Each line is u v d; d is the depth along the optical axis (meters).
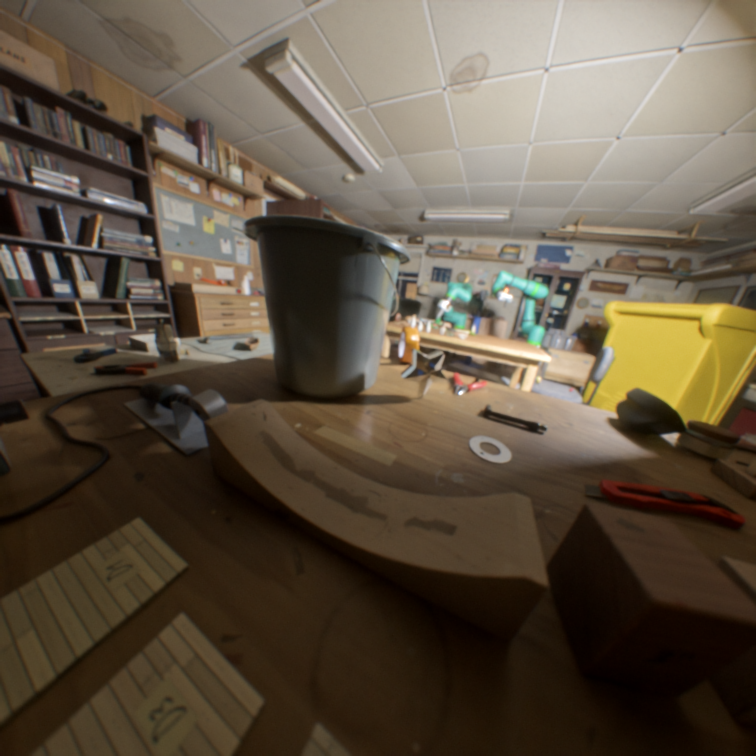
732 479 0.272
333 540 0.153
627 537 0.110
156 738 0.072
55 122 1.116
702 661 0.086
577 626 0.114
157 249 1.649
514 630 0.112
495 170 2.038
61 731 0.069
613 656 0.096
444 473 0.247
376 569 0.143
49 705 0.075
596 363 1.598
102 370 0.385
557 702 0.096
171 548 0.138
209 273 2.241
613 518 0.121
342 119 1.591
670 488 0.258
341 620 0.119
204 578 0.126
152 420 0.255
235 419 0.197
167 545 0.136
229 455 0.179
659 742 0.085
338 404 0.371
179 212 1.879
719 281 2.642
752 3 0.686
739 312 1.268
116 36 1.105
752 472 0.262
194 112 1.677
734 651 0.081
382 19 0.969
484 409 0.405
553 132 1.483
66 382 0.343
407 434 0.313
